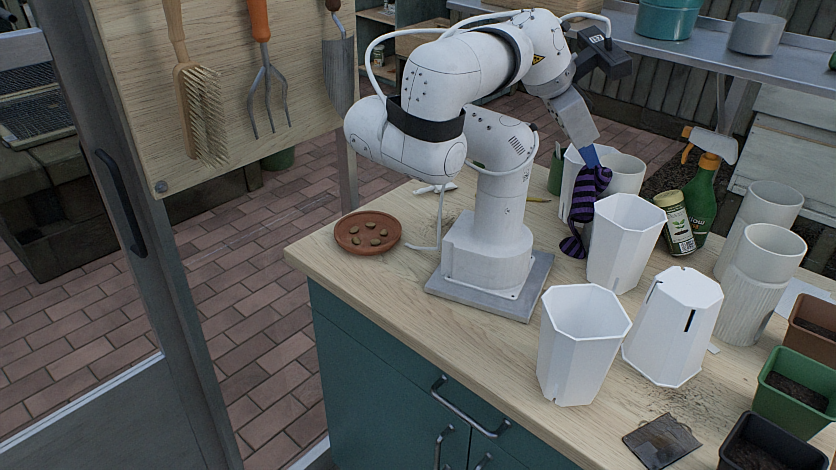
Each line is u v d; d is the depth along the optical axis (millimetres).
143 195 848
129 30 716
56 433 960
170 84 785
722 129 1008
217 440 1284
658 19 881
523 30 729
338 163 1177
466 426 938
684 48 861
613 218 962
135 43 728
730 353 839
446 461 1043
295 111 972
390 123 654
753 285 789
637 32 921
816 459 602
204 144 766
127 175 868
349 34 992
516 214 859
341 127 1114
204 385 1122
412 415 1056
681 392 777
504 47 652
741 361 826
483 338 854
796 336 764
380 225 1087
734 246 930
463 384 815
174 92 794
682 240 1001
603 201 920
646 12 892
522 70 684
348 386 1201
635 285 955
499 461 915
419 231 1084
